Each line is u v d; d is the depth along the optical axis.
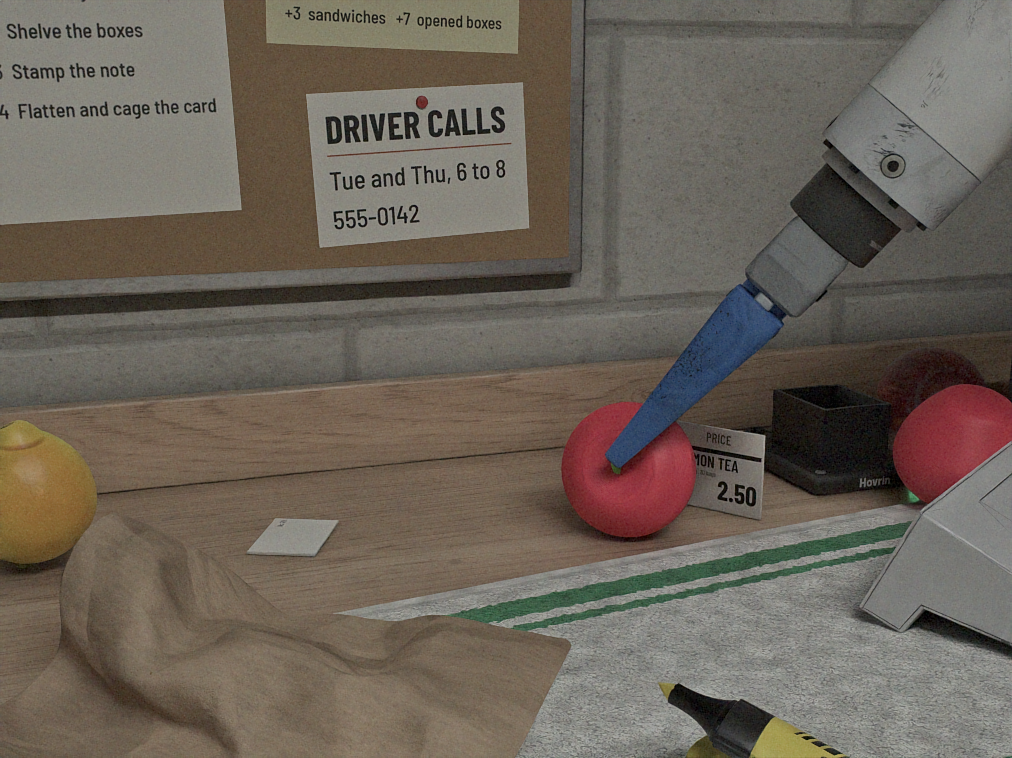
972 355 1.040
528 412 0.915
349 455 0.876
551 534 0.750
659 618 0.620
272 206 0.823
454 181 0.860
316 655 0.524
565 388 0.921
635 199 0.930
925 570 0.590
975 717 0.524
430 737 0.481
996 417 0.743
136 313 0.827
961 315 1.052
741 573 0.678
